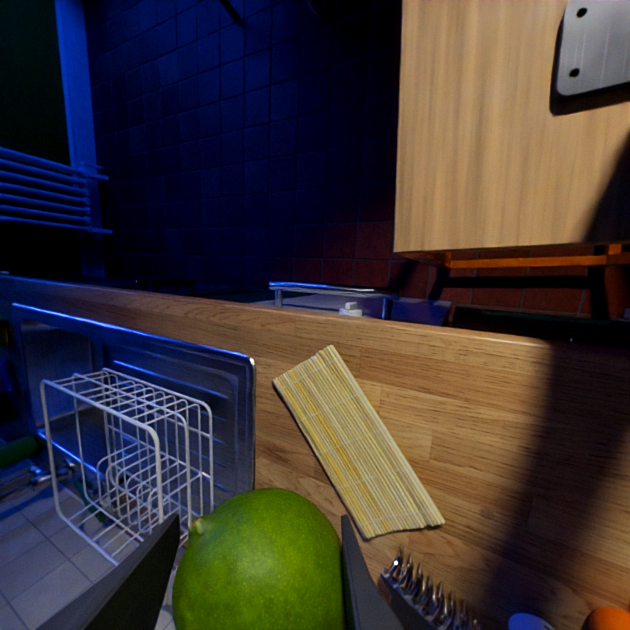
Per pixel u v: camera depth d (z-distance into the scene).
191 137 1.616
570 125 0.233
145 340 0.564
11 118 1.673
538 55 0.236
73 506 0.797
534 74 0.239
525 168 0.250
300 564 0.099
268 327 0.424
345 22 1.156
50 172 1.753
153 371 0.578
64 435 0.885
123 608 0.089
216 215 1.611
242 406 0.468
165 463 0.605
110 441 0.688
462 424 0.318
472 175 0.268
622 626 0.259
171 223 1.787
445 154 0.276
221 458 0.519
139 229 1.941
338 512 0.412
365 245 1.245
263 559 0.097
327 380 0.378
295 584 0.095
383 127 1.145
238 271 1.593
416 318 0.590
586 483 0.274
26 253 1.804
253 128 1.422
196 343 0.501
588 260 0.822
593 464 0.269
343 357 0.374
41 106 1.779
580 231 0.239
